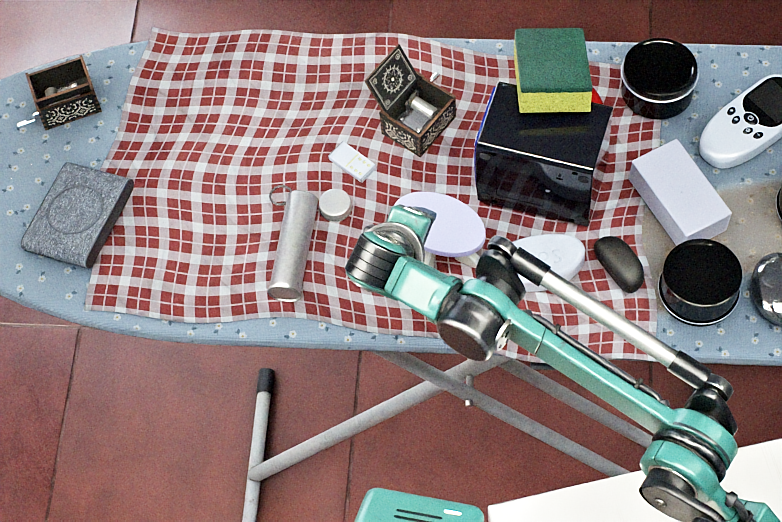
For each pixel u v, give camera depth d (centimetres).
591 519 169.9
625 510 170.2
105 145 182.8
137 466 257.8
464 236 168.1
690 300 164.9
